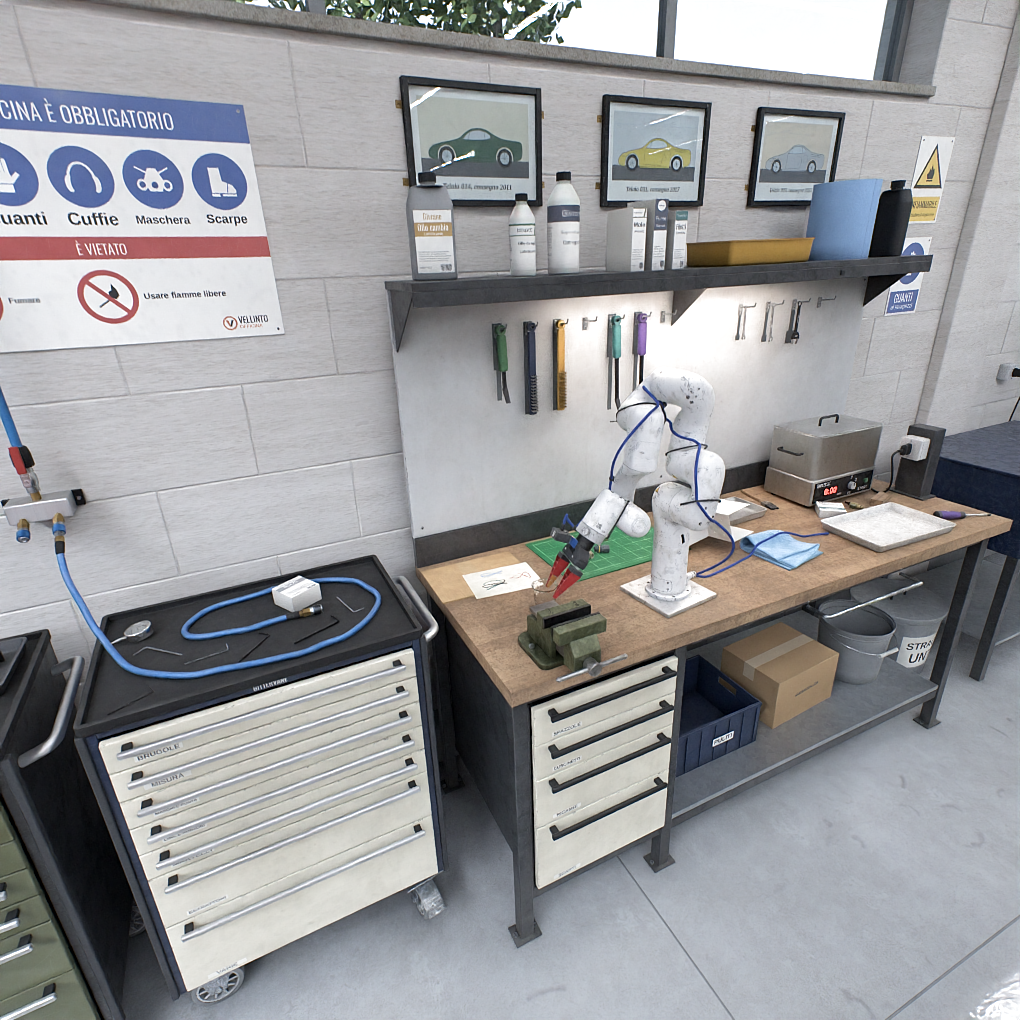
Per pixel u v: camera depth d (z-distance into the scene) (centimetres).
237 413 161.0
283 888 150.3
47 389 141.9
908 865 191.1
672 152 190.5
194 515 164.9
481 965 167.5
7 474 144.0
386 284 157.9
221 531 169.4
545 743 147.2
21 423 141.9
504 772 169.8
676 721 170.7
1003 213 262.5
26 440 143.4
